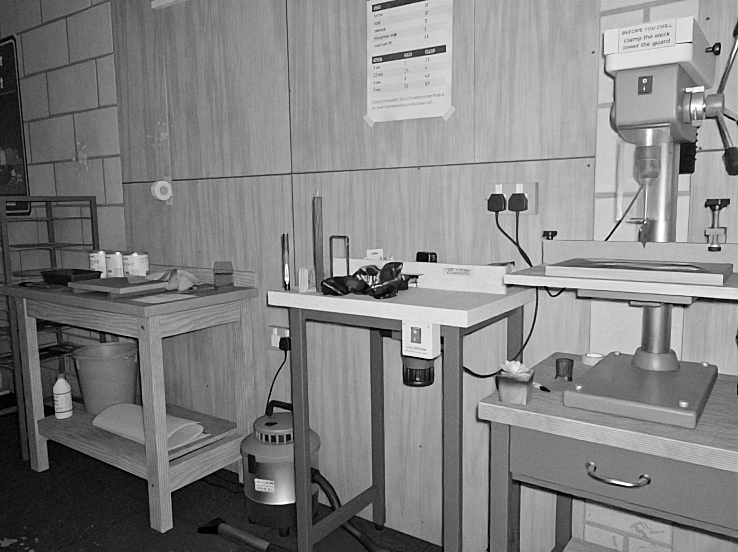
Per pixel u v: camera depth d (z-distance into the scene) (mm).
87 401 2580
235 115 2274
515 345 1690
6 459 2687
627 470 1109
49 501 2296
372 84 1901
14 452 2762
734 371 1411
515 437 1233
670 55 1081
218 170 2363
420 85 1803
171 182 2541
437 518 1946
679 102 1109
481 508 1847
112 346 2777
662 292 1032
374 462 2034
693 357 1458
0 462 2656
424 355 1376
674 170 1295
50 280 2501
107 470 2557
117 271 2613
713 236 1146
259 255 2284
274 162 2185
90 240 2956
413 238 1879
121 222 2787
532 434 1210
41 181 3166
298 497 1722
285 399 2291
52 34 2946
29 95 3139
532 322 1685
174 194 2539
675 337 1477
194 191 2462
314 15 2005
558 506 1670
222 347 2469
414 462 1973
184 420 2303
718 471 1022
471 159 1736
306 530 1719
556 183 1602
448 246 1811
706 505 1039
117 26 2635
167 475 2060
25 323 2469
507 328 1699
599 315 1576
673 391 1188
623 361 1412
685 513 1060
